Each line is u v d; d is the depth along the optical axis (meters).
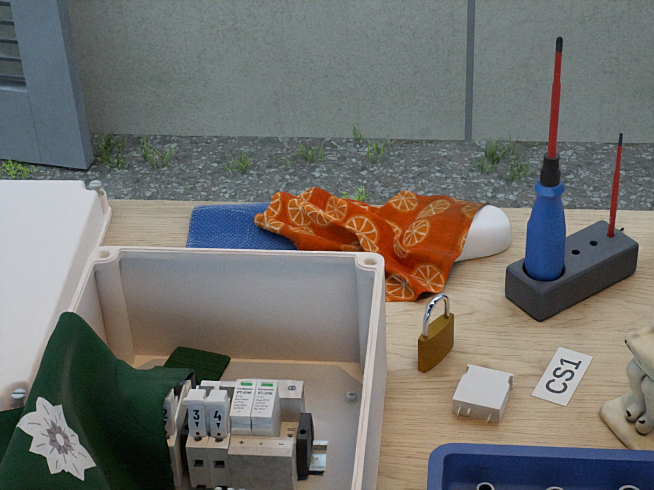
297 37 2.957
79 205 1.457
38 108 2.955
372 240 1.436
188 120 3.116
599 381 1.268
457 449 1.151
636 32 2.870
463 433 1.222
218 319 1.282
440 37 2.923
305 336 1.284
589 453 1.141
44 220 1.438
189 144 3.108
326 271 1.234
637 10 2.839
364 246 1.402
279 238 1.458
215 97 3.071
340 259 1.220
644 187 2.893
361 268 1.203
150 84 3.067
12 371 1.248
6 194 1.480
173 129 3.135
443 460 1.144
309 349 1.294
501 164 2.987
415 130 3.072
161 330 1.298
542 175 1.271
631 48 2.893
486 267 1.413
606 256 1.355
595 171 2.950
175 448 1.138
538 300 1.323
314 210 1.438
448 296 1.378
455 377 1.281
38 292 1.340
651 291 1.370
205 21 2.955
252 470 1.132
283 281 1.246
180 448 1.158
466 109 3.023
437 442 1.214
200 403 1.113
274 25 2.945
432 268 1.387
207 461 1.137
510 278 1.349
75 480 1.059
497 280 1.395
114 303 1.257
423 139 3.084
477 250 1.417
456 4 2.871
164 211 1.519
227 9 2.932
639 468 1.137
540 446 1.150
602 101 2.979
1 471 1.015
